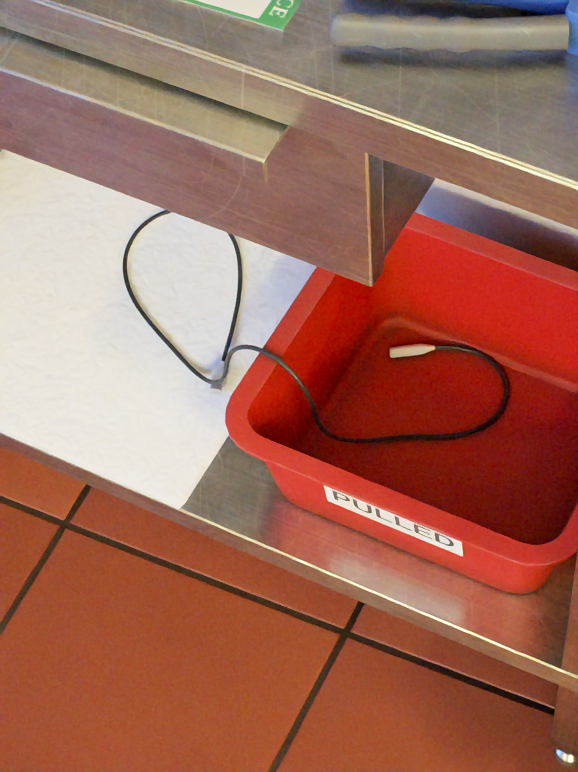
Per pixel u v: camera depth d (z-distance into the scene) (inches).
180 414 76.99
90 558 83.06
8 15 53.27
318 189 53.37
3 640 81.13
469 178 49.58
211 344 78.70
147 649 80.65
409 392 77.14
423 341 78.40
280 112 51.09
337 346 76.25
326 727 78.45
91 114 53.07
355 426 76.40
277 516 74.64
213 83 51.45
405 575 73.05
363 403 76.96
